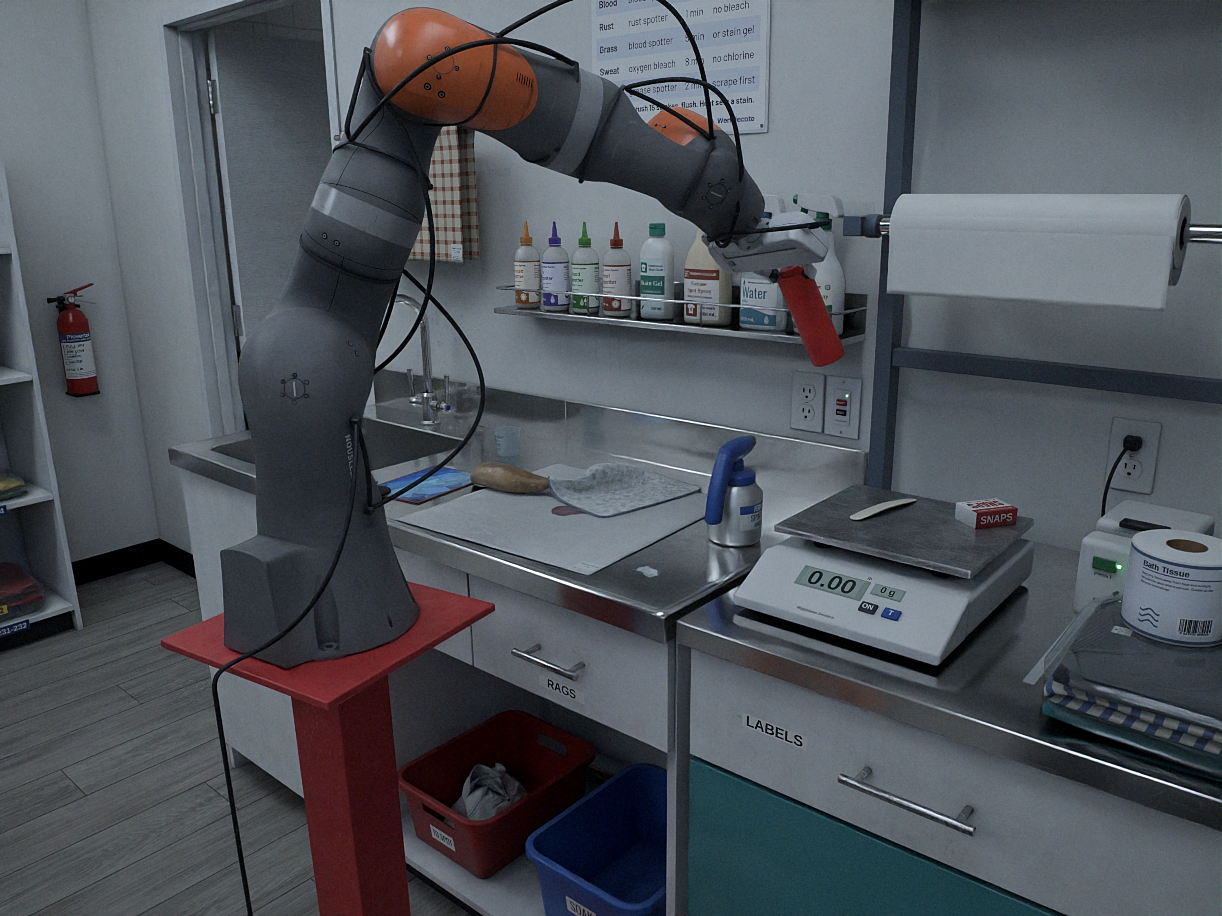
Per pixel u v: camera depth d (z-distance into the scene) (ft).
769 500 5.903
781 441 6.024
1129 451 4.720
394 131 3.881
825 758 3.960
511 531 5.402
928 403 5.387
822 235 4.539
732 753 4.294
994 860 3.544
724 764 4.341
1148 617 3.470
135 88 10.711
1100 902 3.302
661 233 6.095
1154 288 3.833
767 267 4.822
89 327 11.822
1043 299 4.129
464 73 3.555
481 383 4.285
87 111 11.360
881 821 3.843
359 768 4.449
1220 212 4.258
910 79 4.840
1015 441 5.109
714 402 6.363
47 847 7.181
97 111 11.447
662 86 6.067
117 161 11.395
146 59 10.404
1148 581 3.452
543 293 6.804
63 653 10.354
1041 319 4.883
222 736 3.948
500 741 7.411
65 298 11.320
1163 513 4.269
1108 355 4.709
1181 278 4.422
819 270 5.352
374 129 3.843
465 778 7.151
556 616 4.879
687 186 4.111
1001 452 5.172
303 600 3.997
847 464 5.752
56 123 11.119
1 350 10.595
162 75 10.242
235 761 8.217
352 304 4.045
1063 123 4.609
